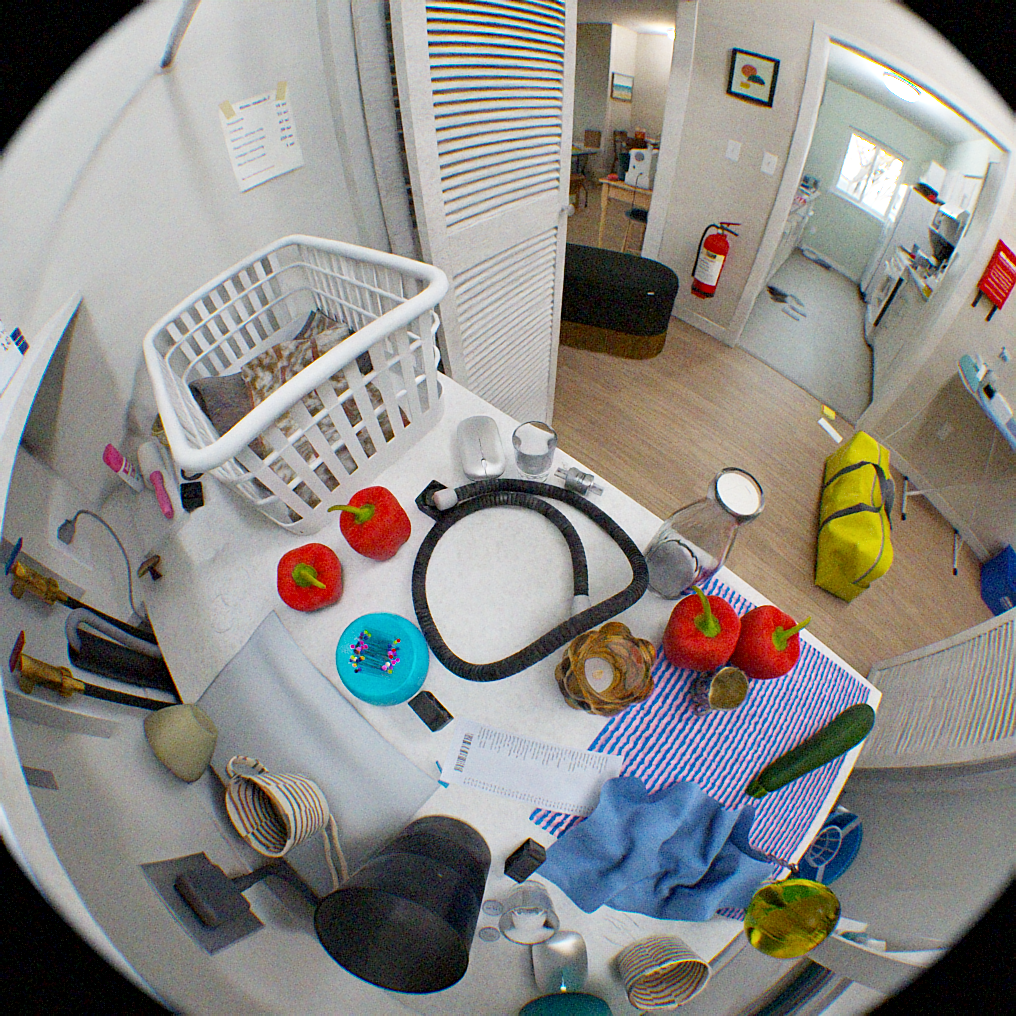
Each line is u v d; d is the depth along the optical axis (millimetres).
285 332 662
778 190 1207
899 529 1430
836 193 2533
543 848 277
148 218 302
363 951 113
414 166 480
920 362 1177
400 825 291
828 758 266
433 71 348
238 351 636
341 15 214
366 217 629
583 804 306
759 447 1689
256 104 298
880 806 606
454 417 568
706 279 1772
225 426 487
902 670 873
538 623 414
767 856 205
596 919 229
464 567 448
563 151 705
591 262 1735
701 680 347
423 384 575
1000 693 323
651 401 1828
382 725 351
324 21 213
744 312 1873
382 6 217
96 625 260
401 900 204
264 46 199
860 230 2654
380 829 286
